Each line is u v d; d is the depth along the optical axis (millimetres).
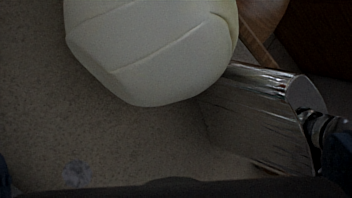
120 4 255
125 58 264
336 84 1751
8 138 323
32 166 336
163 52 261
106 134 365
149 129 387
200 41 268
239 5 793
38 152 337
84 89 347
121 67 269
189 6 262
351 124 316
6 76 314
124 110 370
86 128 354
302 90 307
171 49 262
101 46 265
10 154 326
